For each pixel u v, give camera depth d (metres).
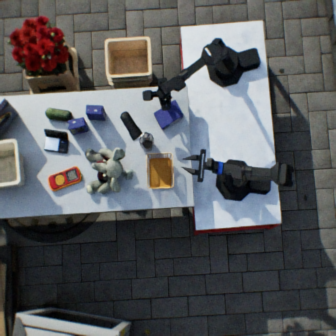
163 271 3.846
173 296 3.830
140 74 3.642
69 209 3.382
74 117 3.454
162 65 4.037
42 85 3.892
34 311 3.263
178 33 4.063
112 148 3.427
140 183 3.398
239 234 3.878
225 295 3.827
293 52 4.037
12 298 3.701
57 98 3.470
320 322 3.801
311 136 3.959
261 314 3.805
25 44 3.466
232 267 3.847
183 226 3.884
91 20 4.079
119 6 4.091
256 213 3.512
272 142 3.569
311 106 3.986
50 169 3.414
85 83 4.020
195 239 3.873
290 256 3.853
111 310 3.818
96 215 3.899
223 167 3.242
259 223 3.504
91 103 3.464
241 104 3.602
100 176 3.323
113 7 4.090
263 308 3.815
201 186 3.537
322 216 3.886
